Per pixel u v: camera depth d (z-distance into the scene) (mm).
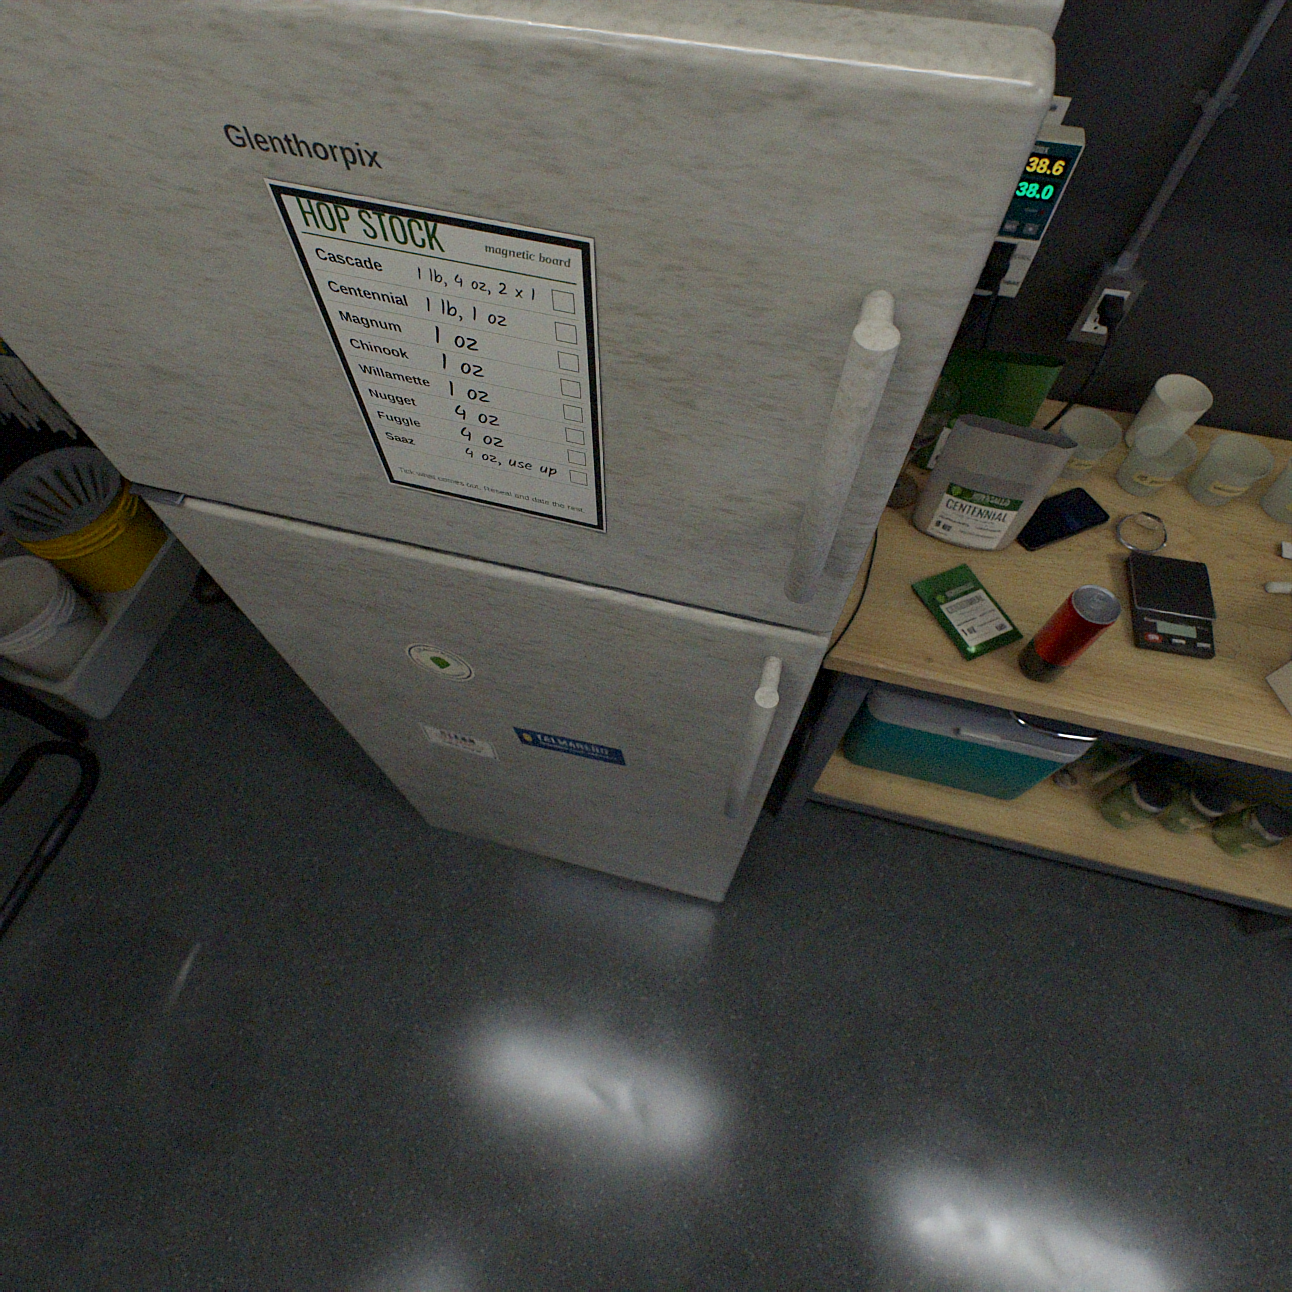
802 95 321
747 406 472
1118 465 1197
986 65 303
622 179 371
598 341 458
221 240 467
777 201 361
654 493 564
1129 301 1066
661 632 737
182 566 2110
